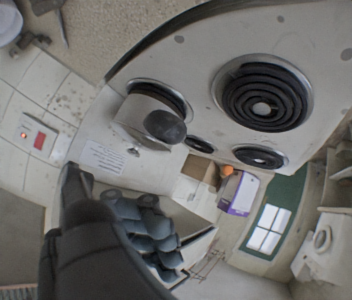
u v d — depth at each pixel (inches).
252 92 5.11
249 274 40.17
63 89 10.22
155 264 2.62
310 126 4.43
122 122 8.97
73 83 10.96
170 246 2.38
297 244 31.82
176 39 4.68
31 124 7.24
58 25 3.23
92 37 4.95
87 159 12.78
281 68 3.13
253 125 7.59
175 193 30.66
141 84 9.95
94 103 12.20
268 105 5.27
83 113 12.95
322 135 3.94
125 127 8.83
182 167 28.75
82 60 7.93
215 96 7.46
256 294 19.21
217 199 28.21
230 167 22.20
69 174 2.15
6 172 5.04
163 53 5.93
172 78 7.93
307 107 3.34
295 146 7.15
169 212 15.97
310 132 4.77
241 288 27.32
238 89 5.49
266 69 3.46
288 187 57.44
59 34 4.21
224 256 61.48
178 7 2.60
